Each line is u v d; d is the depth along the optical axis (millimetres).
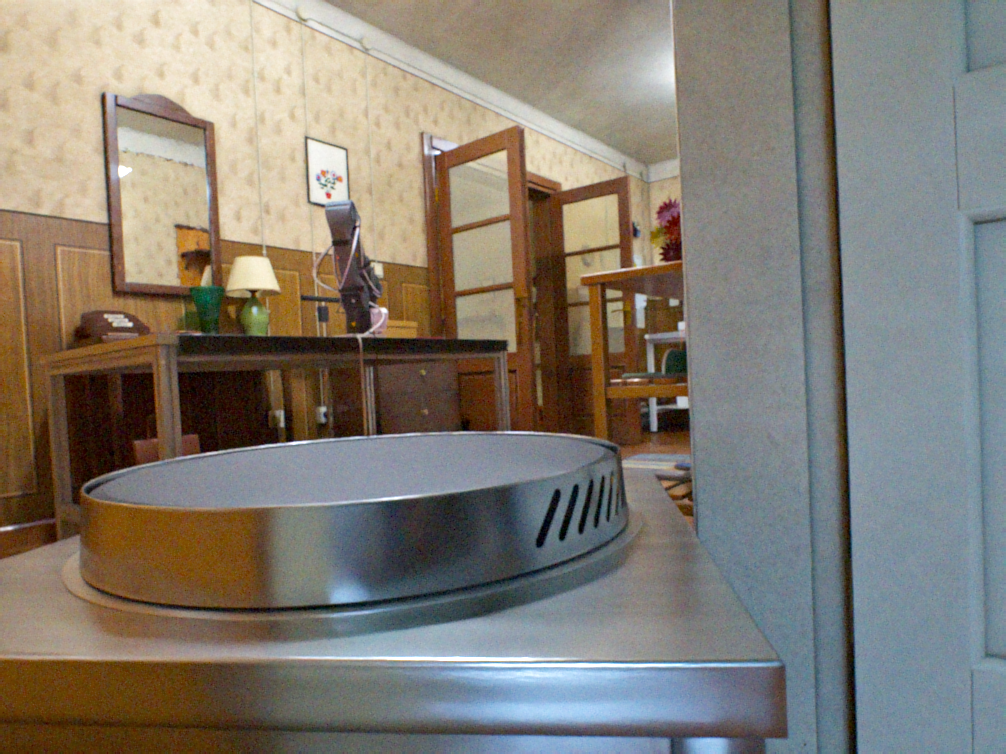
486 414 4096
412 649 441
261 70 3268
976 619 722
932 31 716
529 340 3855
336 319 3608
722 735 401
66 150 2570
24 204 2454
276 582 525
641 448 4726
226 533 531
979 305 719
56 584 631
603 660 411
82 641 480
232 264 3006
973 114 699
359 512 533
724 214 902
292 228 3395
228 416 3092
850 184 772
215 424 3040
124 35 2751
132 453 2546
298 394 3403
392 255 3948
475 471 695
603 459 753
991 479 720
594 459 742
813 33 829
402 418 3450
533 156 5158
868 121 757
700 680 402
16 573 677
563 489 627
